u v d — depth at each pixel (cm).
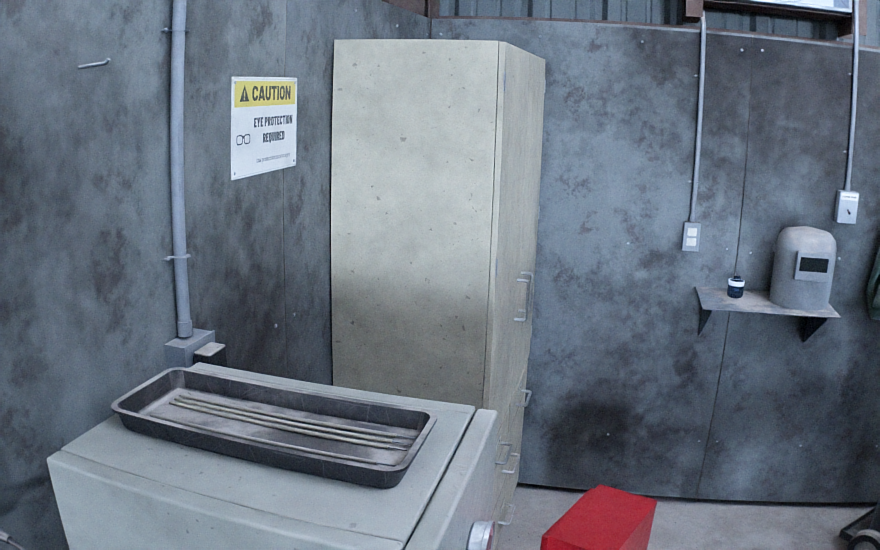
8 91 79.2
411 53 178.3
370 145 185.2
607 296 273.7
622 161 263.3
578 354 280.5
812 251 226.8
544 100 266.3
